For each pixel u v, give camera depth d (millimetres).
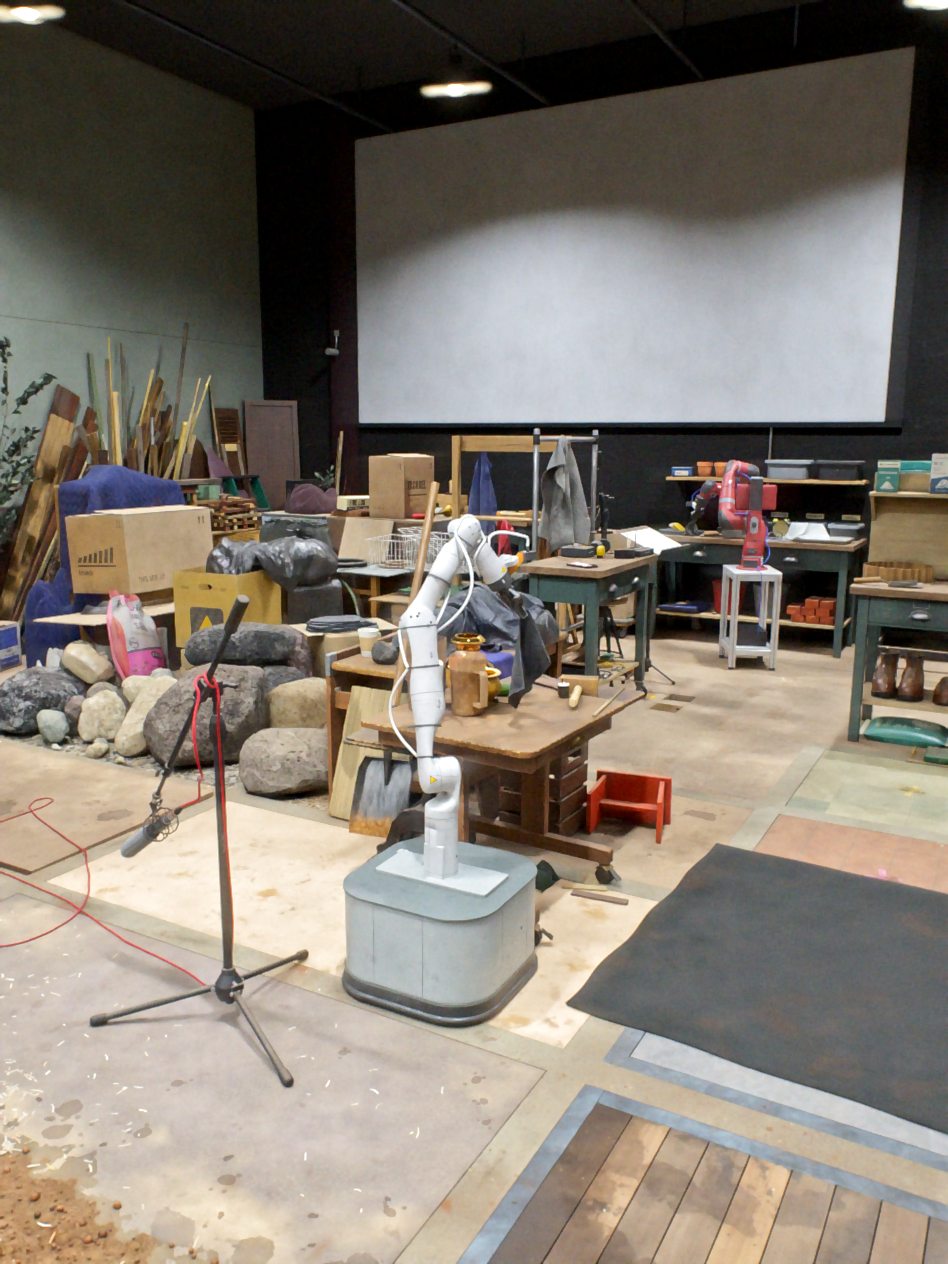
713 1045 2523
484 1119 2257
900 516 5307
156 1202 2006
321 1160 2126
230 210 9196
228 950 2596
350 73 8422
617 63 7726
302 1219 1965
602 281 8037
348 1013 2670
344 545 7092
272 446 9677
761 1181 2073
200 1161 2121
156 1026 2606
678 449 7992
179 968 2884
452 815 2746
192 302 8904
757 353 7548
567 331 8249
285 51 7951
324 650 5733
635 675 5930
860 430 7315
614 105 7761
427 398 8994
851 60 6924
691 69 7200
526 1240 1916
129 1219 1962
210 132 8892
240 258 9368
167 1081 2384
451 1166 2111
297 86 7607
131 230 8248
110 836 3811
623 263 7930
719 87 7369
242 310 9458
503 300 8480
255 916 3208
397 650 4315
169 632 6467
